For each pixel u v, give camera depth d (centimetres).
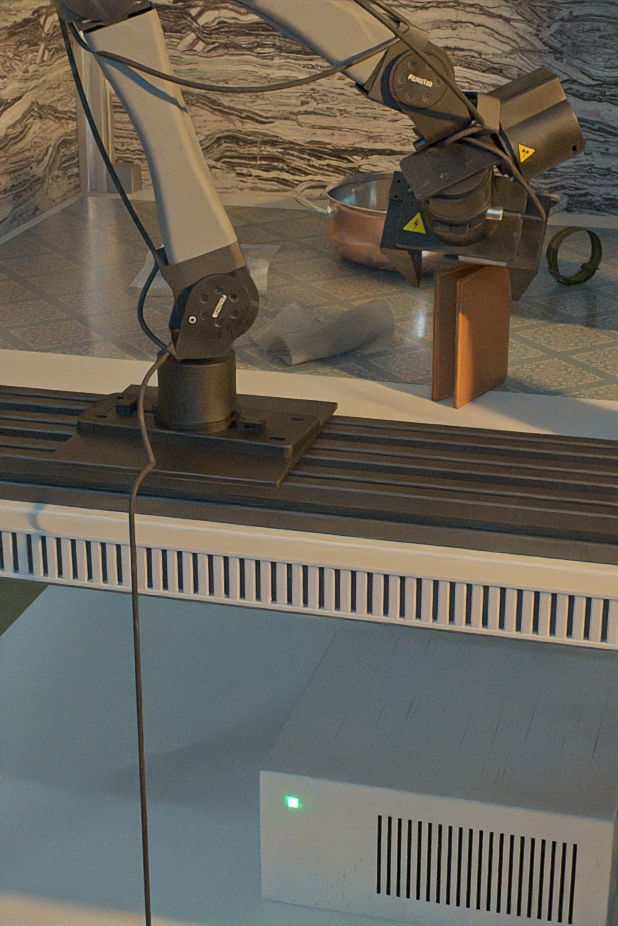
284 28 129.7
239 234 222.0
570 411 159.7
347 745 175.2
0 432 144.9
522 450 139.7
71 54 132.6
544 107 134.2
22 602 294.0
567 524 128.0
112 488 137.9
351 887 172.7
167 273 134.0
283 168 240.7
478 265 161.3
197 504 135.6
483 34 227.0
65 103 237.7
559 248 215.1
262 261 209.0
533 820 164.5
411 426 144.4
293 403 148.0
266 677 220.0
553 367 171.4
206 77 239.0
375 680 187.8
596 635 125.9
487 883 168.3
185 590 133.7
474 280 157.6
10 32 218.6
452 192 134.7
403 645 195.4
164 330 183.2
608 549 127.8
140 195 243.5
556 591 125.4
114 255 212.3
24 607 292.2
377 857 170.6
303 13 128.2
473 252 143.5
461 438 141.7
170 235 132.8
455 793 166.8
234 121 240.2
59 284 200.1
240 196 242.8
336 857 171.9
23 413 147.5
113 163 246.4
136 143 245.1
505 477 134.4
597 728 178.2
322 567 130.2
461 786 168.0
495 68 228.2
